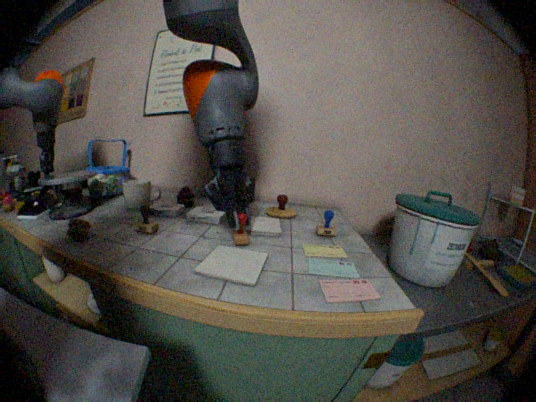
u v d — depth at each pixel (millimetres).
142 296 246
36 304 409
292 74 677
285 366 297
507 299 300
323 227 507
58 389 65
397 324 228
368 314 233
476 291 377
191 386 356
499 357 458
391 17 549
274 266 348
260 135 749
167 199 711
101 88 717
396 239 522
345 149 738
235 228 407
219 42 279
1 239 355
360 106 689
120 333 317
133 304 281
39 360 76
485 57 502
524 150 596
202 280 286
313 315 235
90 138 792
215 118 350
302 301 262
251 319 236
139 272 273
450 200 472
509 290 334
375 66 635
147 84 703
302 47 642
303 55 652
